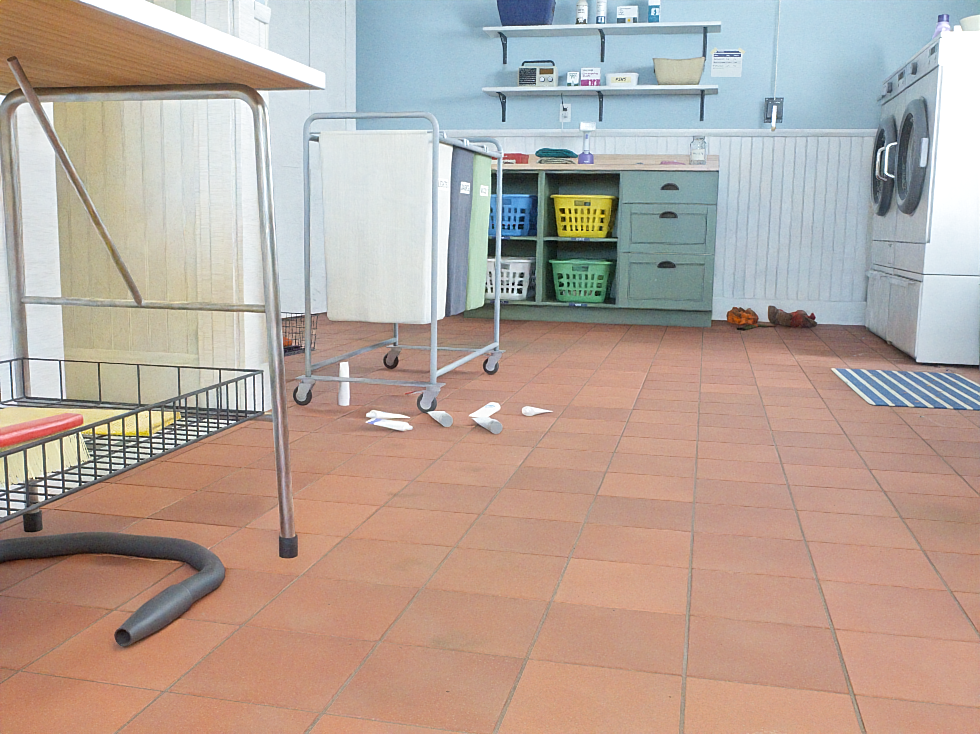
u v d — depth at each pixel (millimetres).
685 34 5904
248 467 2234
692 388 3451
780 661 1273
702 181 5409
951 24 5572
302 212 5717
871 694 1185
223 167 2663
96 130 2853
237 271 2714
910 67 4396
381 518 1866
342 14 5952
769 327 5667
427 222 2869
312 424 2722
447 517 1880
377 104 6390
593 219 6101
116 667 1222
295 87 1573
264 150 1506
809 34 5749
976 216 4006
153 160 2826
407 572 1580
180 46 1216
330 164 2902
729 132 5912
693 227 5464
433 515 1891
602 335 5088
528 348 4496
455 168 3095
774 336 5191
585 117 6107
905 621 1410
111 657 1250
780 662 1270
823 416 2970
